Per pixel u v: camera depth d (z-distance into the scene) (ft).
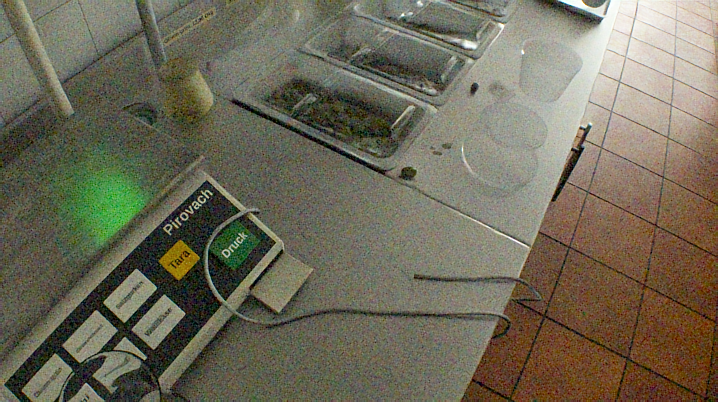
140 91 2.582
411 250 1.929
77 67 2.284
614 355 4.556
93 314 1.405
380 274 1.852
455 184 2.172
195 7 2.750
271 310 1.735
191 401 1.494
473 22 3.231
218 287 1.628
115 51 2.410
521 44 3.017
